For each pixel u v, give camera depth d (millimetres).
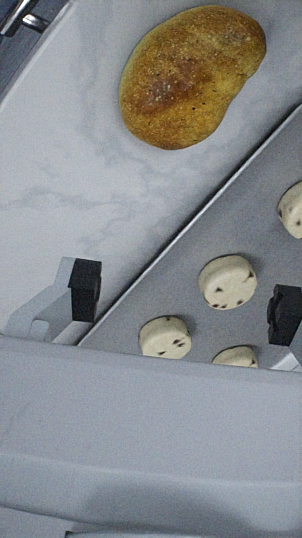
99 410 129
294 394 137
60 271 176
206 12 296
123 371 138
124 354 143
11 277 483
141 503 114
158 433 126
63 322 178
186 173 434
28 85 341
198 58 301
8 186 405
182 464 120
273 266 549
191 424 128
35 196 419
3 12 1036
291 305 175
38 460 118
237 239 506
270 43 349
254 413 132
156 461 120
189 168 430
